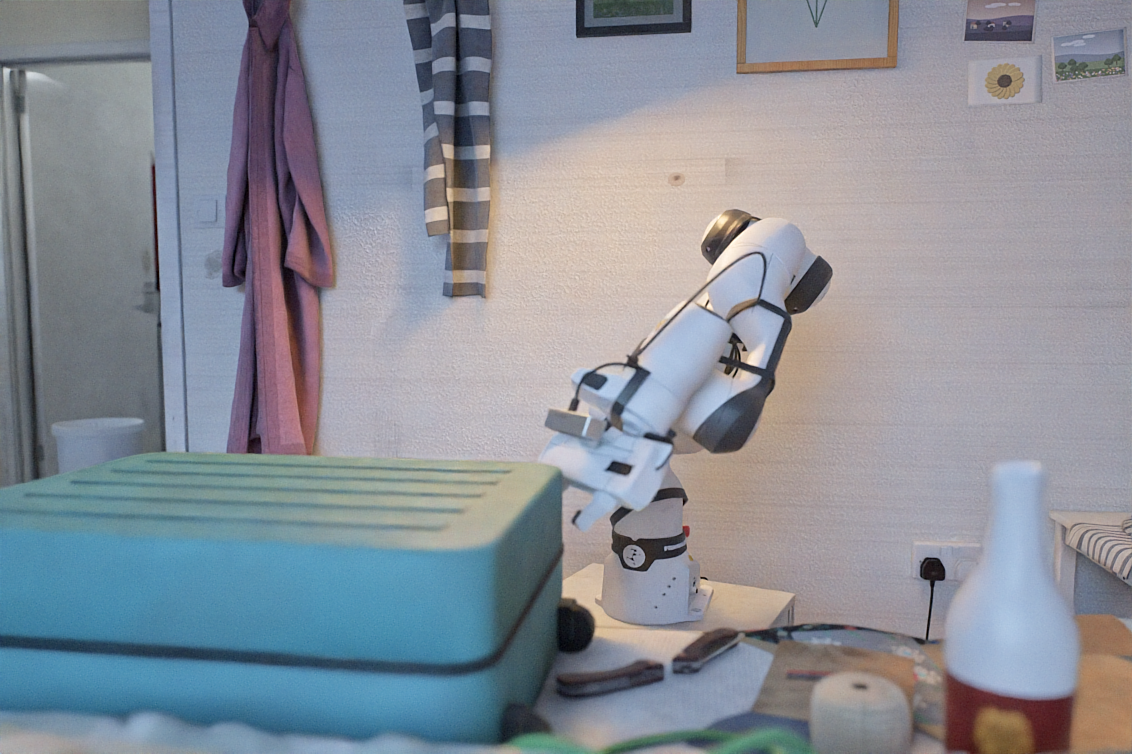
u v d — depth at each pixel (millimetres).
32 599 686
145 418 4597
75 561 677
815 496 2004
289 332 2113
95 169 4198
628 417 999
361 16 2078
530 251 2061
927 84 1892
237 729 564
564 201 2038
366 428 2163
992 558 582
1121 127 1839
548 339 2072
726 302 1224
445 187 1963
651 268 2019
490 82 2042
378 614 641
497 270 2077
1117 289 1866
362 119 2098
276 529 688
